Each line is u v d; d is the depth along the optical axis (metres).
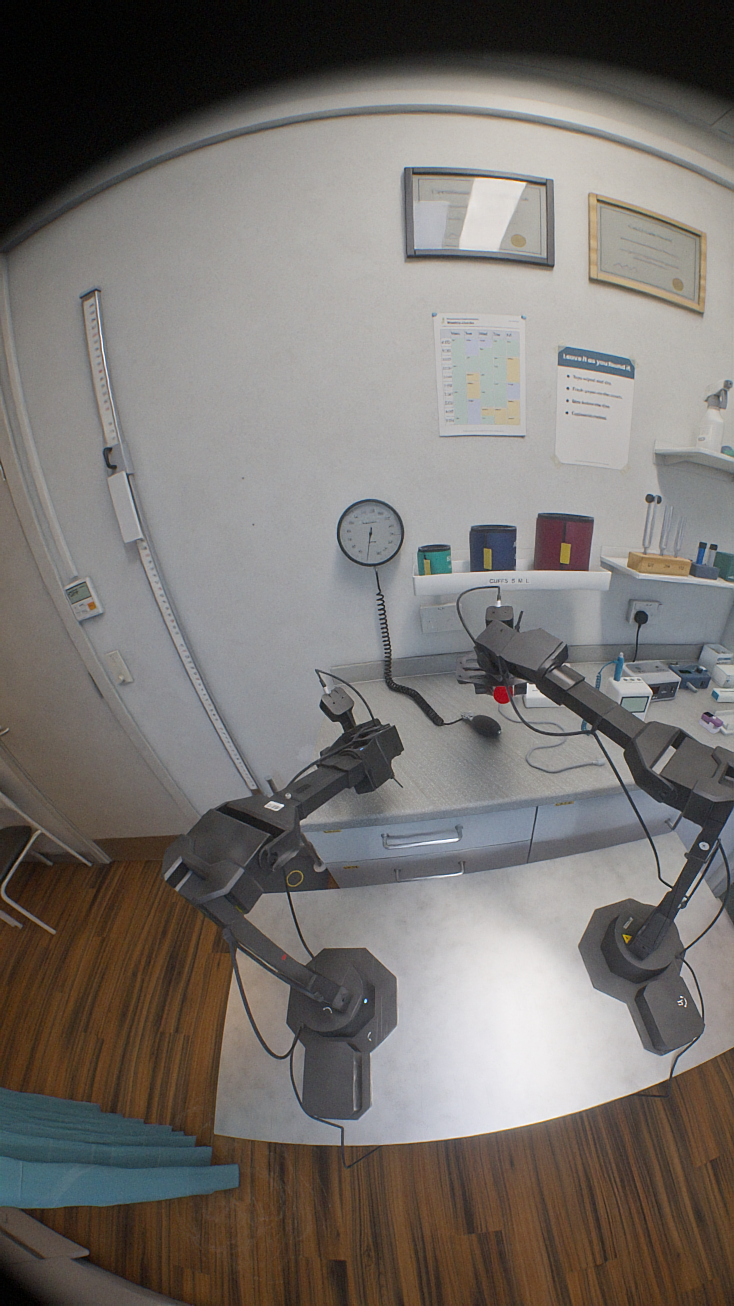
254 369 0.463
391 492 0.723
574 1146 0.720
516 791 0.692
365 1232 0.511
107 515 0.561
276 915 0.639
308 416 0.567
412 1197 0.610
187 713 1.003
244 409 0.518
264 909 0.647
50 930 1.048
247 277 0.311
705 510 0.813
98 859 1.412
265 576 0.794
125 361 0.341
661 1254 0.406
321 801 0.378
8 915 1.055
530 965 0.575
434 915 0.654
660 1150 0.667
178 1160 0.419
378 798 0.684
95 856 1.392
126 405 0.412
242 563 0.757
